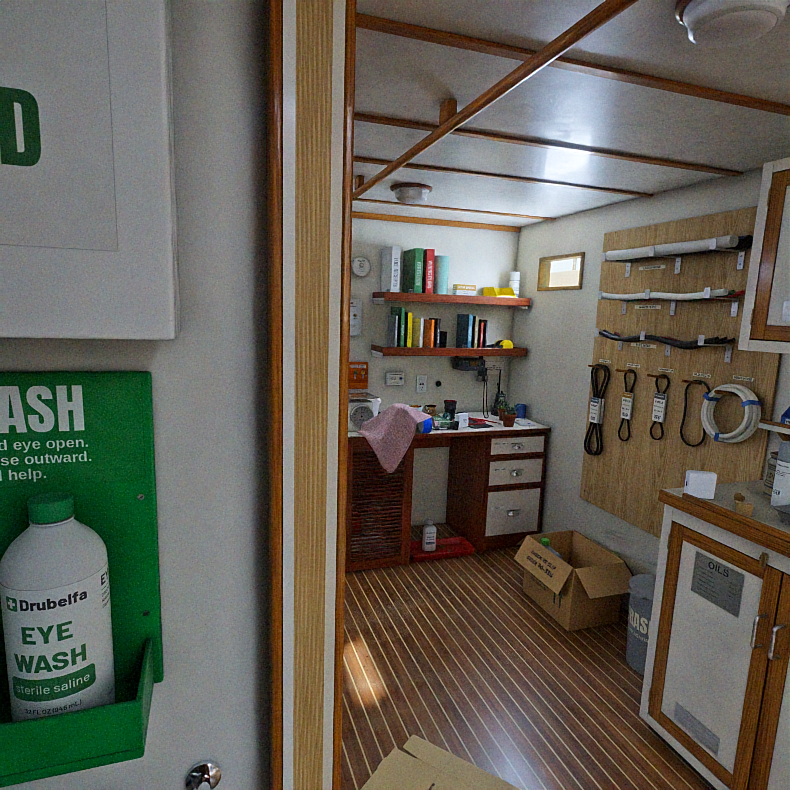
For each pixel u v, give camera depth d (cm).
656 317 248.9
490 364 368.8
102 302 43.2
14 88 39.1
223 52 54.2
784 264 163.6
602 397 282.7
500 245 356.6
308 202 54.4
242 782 68.4
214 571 62.7
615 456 276.0
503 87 119.8
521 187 246.2
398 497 304.1
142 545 58.8
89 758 50.3
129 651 60.3
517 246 360.7
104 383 54.9
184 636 62.9
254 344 59.9
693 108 147.6
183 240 55.9
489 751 181.8
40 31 39.0
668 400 243.4
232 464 61.3
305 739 64.6
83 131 40.9
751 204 206.1
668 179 223.5
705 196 224.9
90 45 40.1
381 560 307.5
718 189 219.1
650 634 186.4
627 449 267.9
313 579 61.4
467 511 345.3
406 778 169.8
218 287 57.8
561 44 100.2
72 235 41.7
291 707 63.3
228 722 66.4
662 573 180.9
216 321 58.3
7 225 40.3
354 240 325.5
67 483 55.4
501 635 247.6
